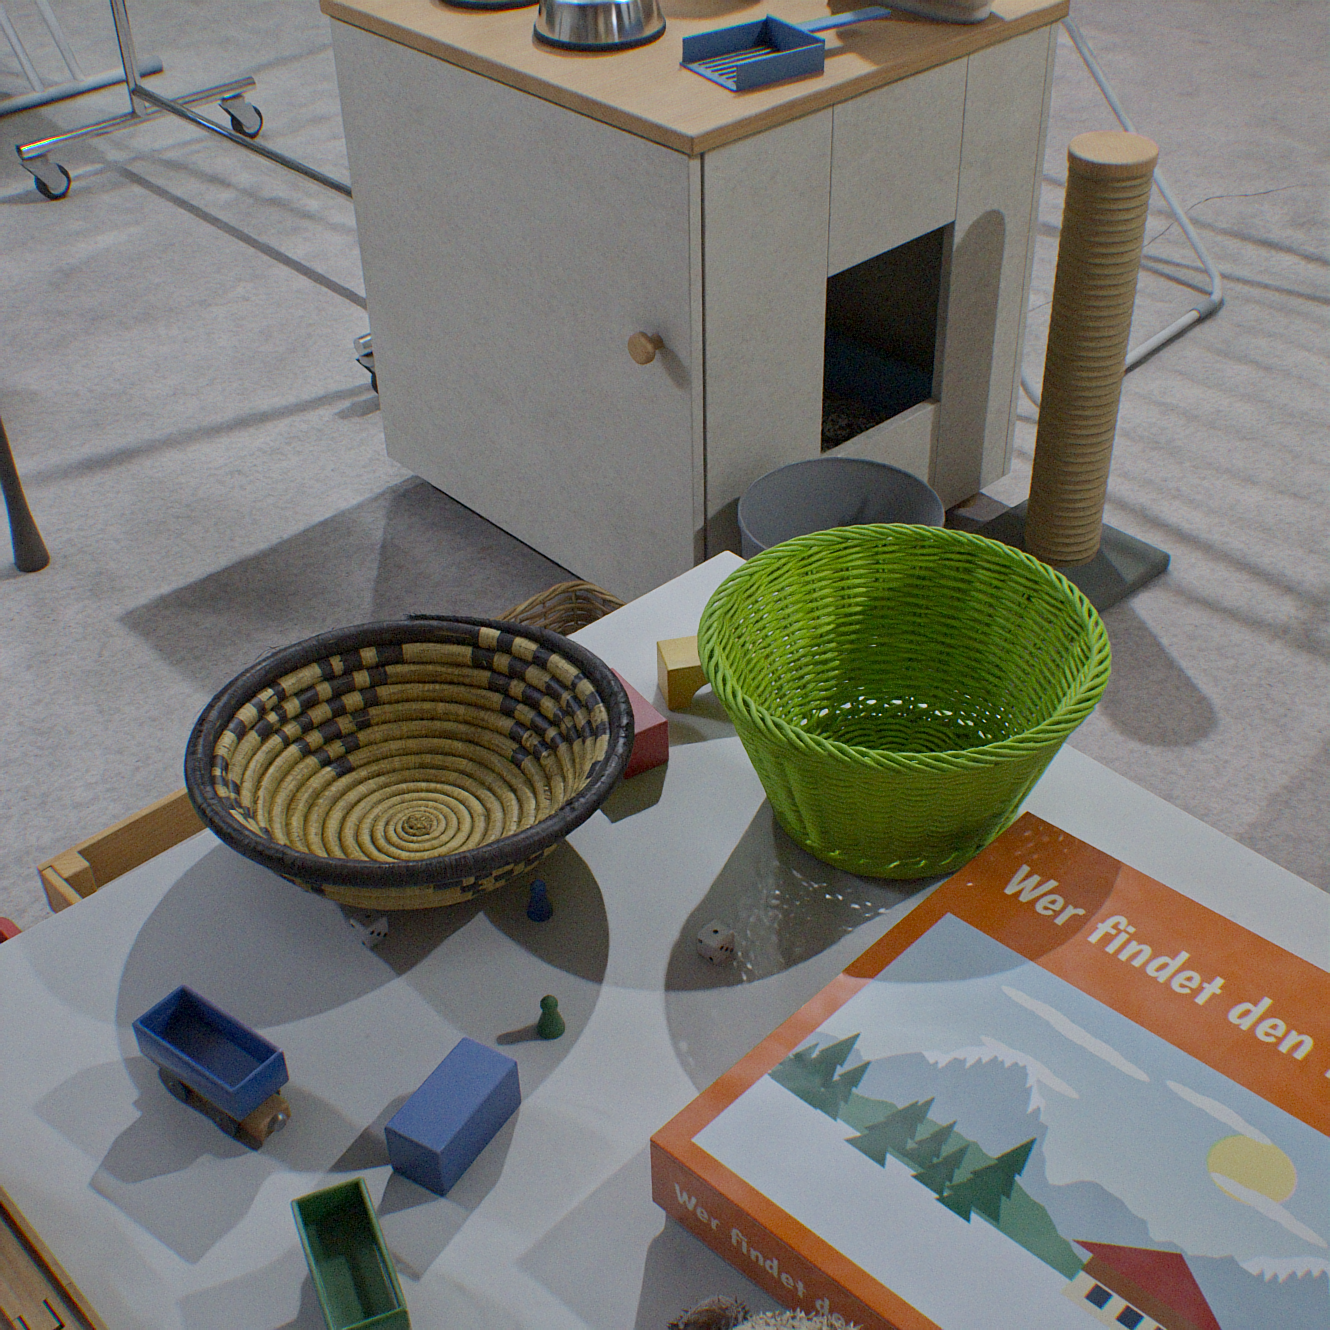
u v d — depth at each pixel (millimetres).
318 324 2703
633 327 1791
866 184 1804
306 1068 925
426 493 2313
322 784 1073
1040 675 1048
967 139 1884
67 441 2442
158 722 1953
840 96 1708
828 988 882
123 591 2154
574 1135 887
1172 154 3148
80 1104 909
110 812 1838
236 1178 871
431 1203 857
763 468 1895
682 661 1137
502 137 1819
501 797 1072
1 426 2087
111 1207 860
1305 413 2422
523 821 1044
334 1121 897
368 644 1106
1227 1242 763
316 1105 906
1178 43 3604
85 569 2193
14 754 1916
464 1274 826
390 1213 853
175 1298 819
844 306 2313
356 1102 906
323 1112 902
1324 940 978
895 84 1767
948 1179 792
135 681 2012
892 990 880
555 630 1811
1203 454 2344
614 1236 840
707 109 1649
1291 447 2353
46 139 3050
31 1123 901
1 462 2107
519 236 1871
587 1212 851
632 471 1901
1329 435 2375
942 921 917
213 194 3108
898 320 2251
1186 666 1988
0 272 2878
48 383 2576
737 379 1801
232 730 1036
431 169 1941
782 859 1039
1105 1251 761
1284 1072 834
